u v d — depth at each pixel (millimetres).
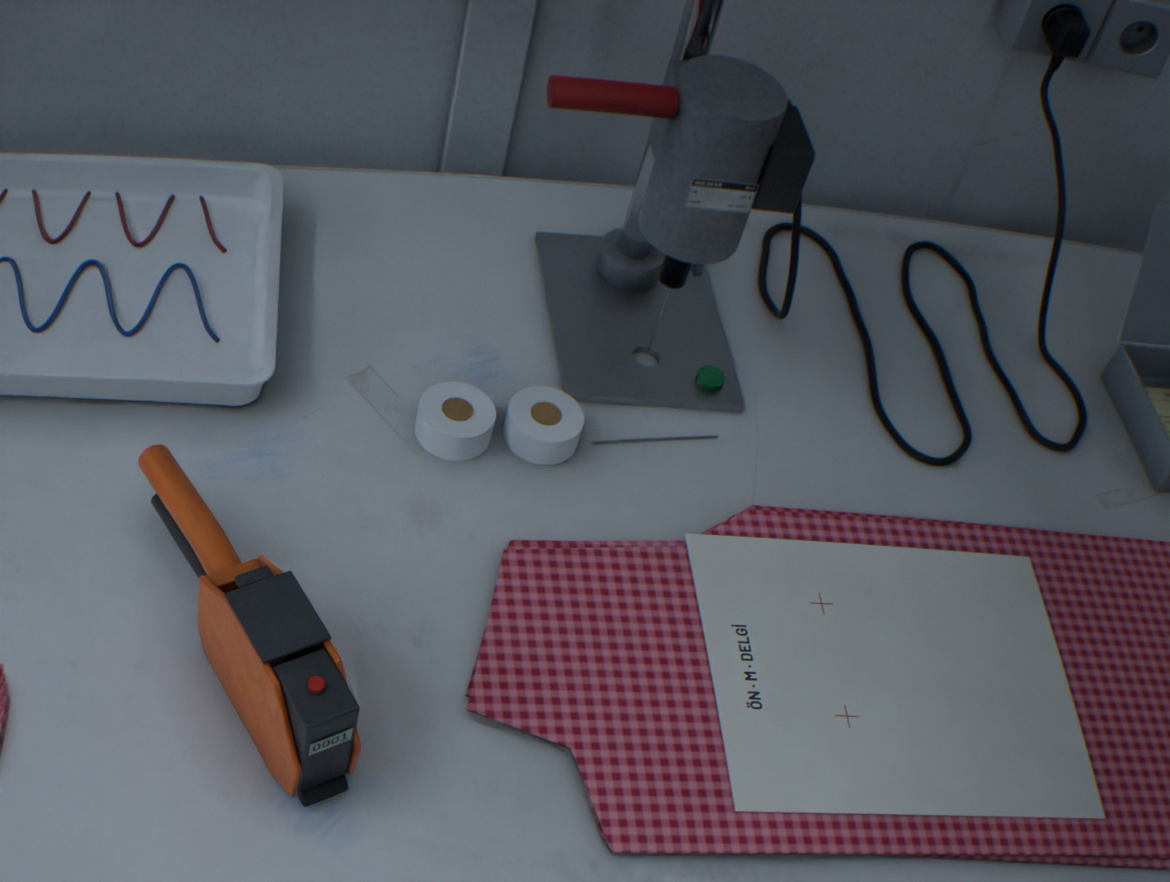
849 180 1424
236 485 1194
